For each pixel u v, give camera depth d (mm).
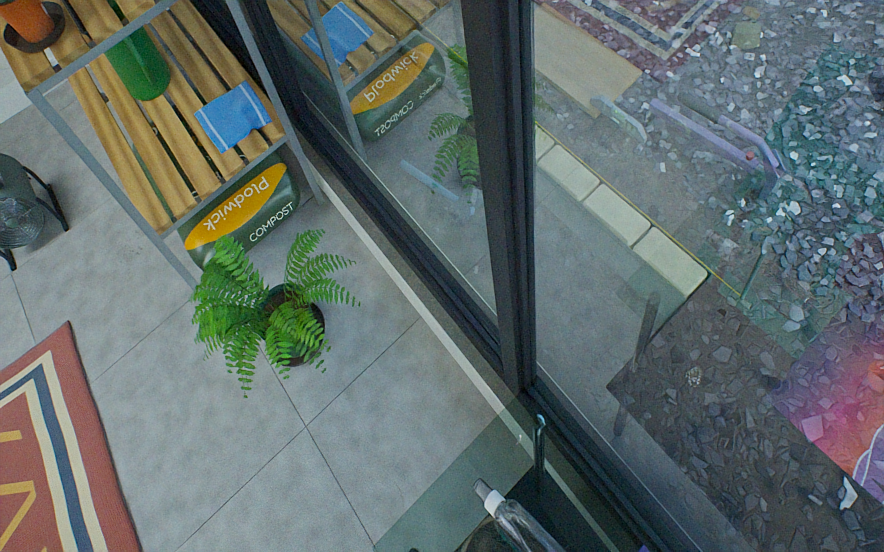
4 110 2512
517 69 701
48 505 1681
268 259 1954
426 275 1621
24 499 1703
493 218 947
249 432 1682
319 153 1945
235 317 1571
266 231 1979
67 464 1728
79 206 2223
